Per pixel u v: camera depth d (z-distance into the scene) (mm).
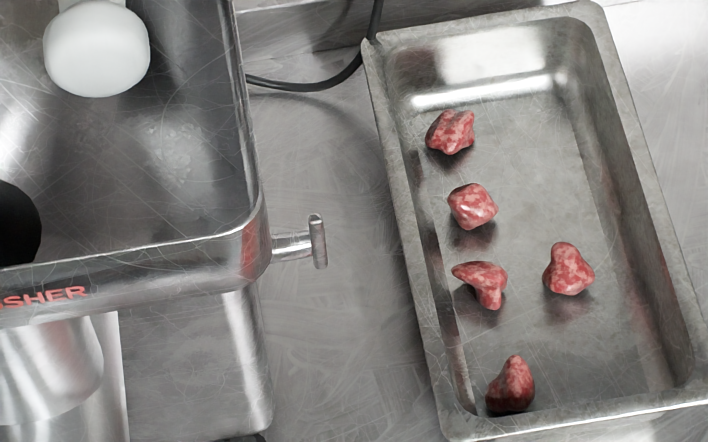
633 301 1078
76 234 688
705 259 1097
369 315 1087
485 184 1138
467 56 1152
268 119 1179
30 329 702
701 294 1083
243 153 706
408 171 1138
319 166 1154
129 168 706
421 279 1025
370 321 1084
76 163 708
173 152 709
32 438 761
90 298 652
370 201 1136
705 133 1153
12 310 650
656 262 1040
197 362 913
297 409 1052
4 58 742
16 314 653
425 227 1117
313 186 1145
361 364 1067
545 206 1125
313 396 1056
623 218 1101
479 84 1174
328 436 1040
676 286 1013
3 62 741
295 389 1060
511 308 1083
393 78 1147
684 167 1138
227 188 697
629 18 1212
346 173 1150
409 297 1093
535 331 1073
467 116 1142
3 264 773
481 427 968
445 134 1139
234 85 726
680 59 1189
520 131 1161
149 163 706
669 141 1151
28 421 764
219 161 705
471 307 1085
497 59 1159
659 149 1147
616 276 1092
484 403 1046
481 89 1176
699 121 1159
